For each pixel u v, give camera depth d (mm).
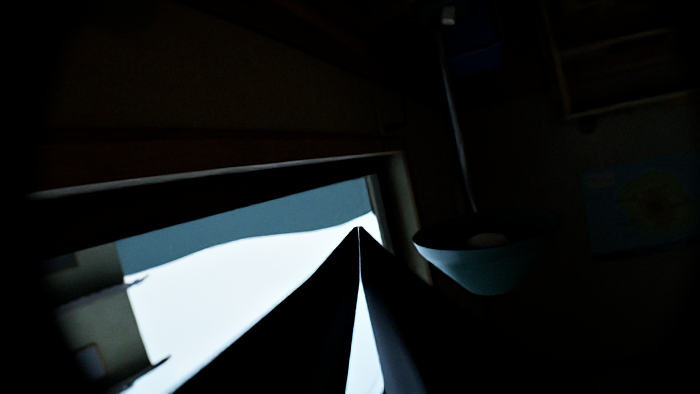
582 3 1265
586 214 1576
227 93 337
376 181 863
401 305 63
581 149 1552
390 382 70
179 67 285
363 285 101
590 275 1597
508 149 1703
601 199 1537
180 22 291
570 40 1502
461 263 286
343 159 632
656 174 1411
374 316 83
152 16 262
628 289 1519
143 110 246
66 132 181
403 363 53
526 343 1779
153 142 241
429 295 66
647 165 1425
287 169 514
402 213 897
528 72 1608
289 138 410
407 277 74
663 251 1427
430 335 53
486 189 1777
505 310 1811
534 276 1722
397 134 873
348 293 80
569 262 1637
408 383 51
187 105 288
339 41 595
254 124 368
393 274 76
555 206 1638
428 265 885
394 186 896
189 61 296
